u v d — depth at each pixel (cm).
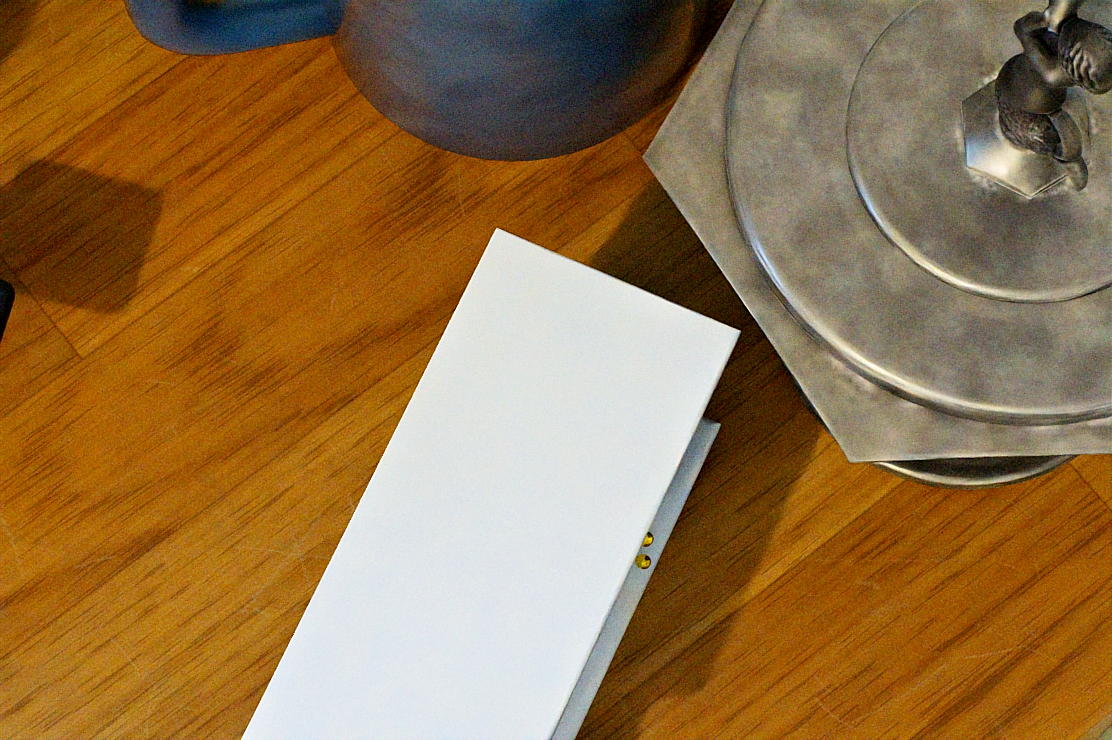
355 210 63.5
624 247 63.2
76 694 60.4
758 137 54.0
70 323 62.8
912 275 53.4
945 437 52.9
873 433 53.0
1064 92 51.8
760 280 53.8
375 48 60.2
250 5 61.7
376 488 53.9
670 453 54.1
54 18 64.8
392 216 63.4
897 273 53.4
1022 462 61.4
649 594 61.0
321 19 62.2
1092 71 49.0
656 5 58.5
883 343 52.8
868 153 53.8
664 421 54.3
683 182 54.4
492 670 52.9
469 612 53.3
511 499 53.9
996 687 60.4
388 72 60.9
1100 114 54.1
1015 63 52.0
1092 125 54.0
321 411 62.2
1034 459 61.4
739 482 61.7
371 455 61.9
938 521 61.4
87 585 61.1
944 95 54.2
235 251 63.2
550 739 52.8
